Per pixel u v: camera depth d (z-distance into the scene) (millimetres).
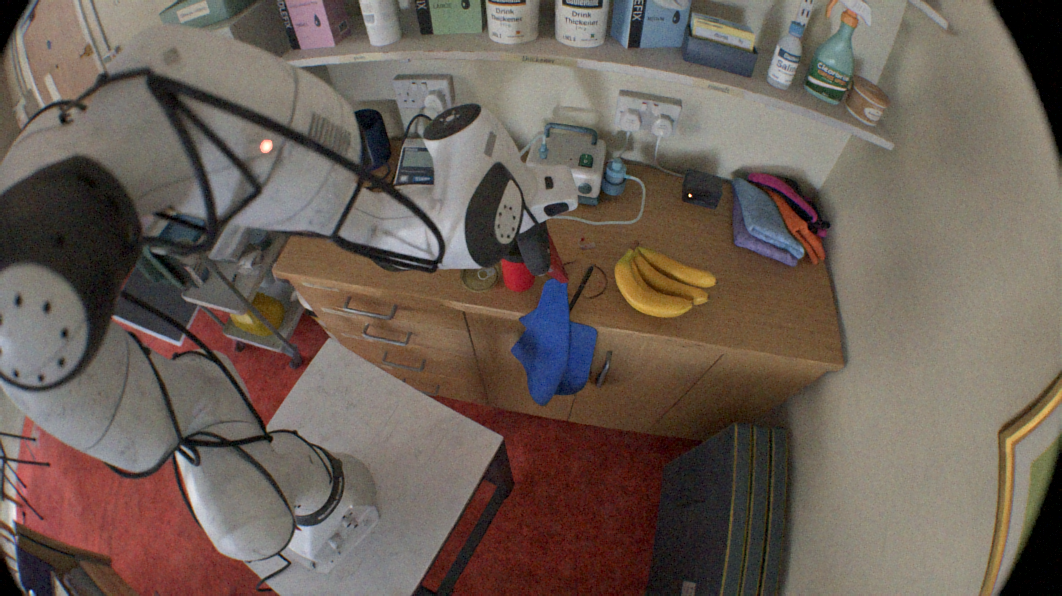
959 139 367
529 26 611
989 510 213
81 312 114
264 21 663
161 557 1200
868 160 678
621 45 630
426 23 653
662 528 1233
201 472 311
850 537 545
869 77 604
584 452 1479
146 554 1192
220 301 1330
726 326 769
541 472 1449
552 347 842
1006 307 275
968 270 375
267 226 240
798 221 795
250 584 1200
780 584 716
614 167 870
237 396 389
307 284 933
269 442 402
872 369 626
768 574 705
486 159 421
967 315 373
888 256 612
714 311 787
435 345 1070
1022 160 199
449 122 412
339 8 651
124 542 1198
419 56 648
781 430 880
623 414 1236
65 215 98
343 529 595
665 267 790
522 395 1264
